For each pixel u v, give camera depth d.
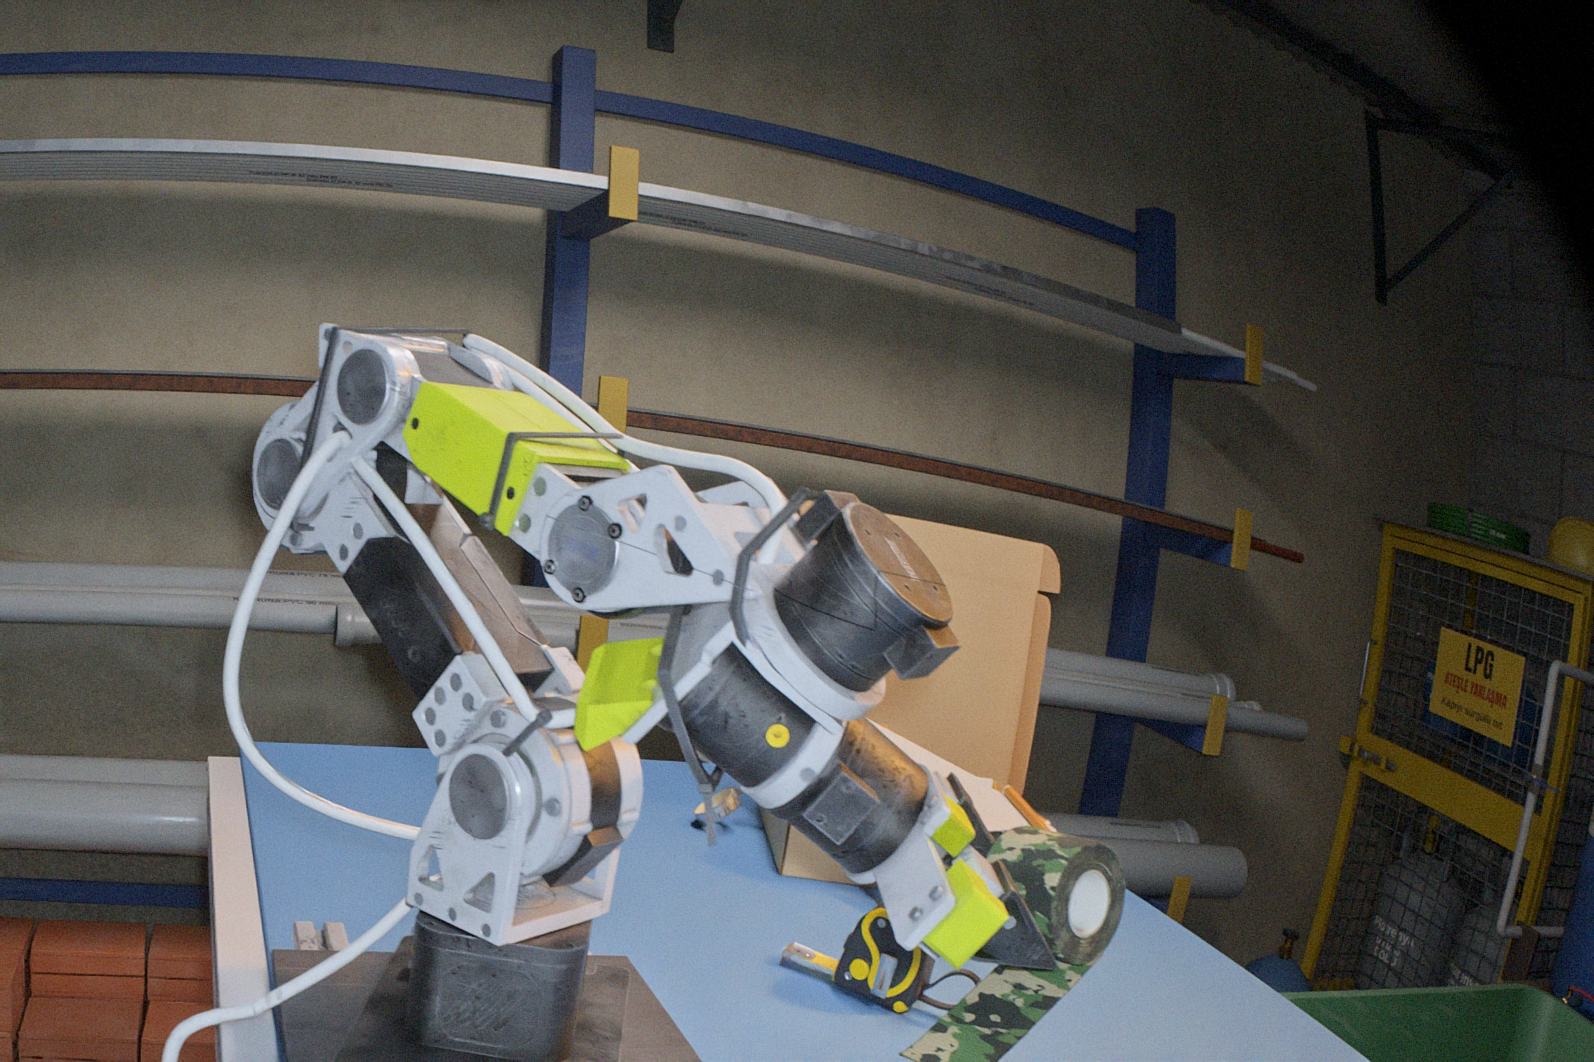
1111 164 1.993
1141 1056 0.713
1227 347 1.782
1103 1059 0.710
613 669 0.518
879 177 2.035
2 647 2.315
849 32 1.934
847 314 2.129
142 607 1.981
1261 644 2.339
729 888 0.979
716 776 0.534
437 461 0.570
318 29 1.956
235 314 2.132
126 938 2.277
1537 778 1.559
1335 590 2.292
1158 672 2.188
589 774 0.562
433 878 0.675
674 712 0.484
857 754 0.479
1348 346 2.089
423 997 0.612
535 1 1.936
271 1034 0.727
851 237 1.740
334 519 0.639
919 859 0.466
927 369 2.161
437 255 2.102
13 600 1.974
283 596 2.057
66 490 2.227
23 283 2.102
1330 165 1.933
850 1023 0.758
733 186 2.052
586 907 0.615
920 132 1.999
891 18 1.917
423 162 1.701
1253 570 2.281
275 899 0.911
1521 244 1.738
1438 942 2.180
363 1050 0.610
